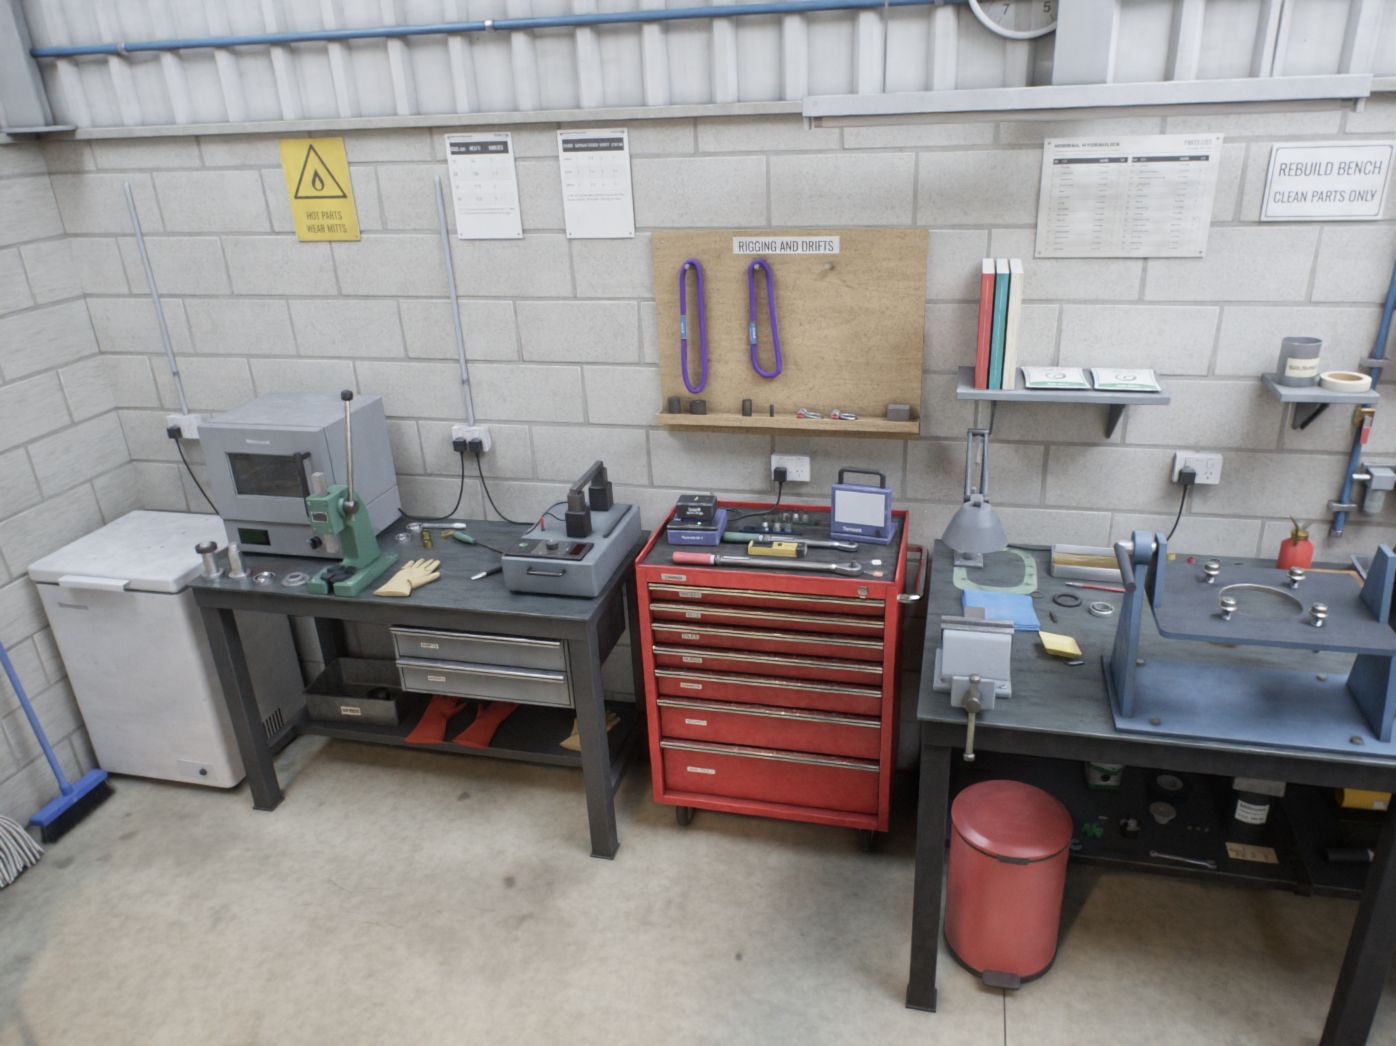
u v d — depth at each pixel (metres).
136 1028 2.635
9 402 3.232
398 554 3.207
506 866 3.128
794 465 3.079
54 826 3.350
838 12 2.589
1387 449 2.697
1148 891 2.925
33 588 3.358
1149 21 2.439
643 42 2.715
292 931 2.920
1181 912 2.848
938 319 2.836
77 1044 2.597
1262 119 2.463
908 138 2.666
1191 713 2.164
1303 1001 2.564
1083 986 2.633
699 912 2.922
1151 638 2.475
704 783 3.111
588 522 2.981
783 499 3.172
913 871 3.037
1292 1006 2.552
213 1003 2.698
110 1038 2.610
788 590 2.735
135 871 3.176
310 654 3.906
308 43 2.945
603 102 2.815
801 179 2.771
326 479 3.034
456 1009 2.648
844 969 2.715
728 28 2.647
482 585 2.982
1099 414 2.837
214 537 3.420
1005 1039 2.504
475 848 3.209
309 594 2.974
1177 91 2.249
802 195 2.788
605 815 3.071
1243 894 2.900
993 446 2.946
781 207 2.814
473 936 2.875
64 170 3.301
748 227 2.859
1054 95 2.309
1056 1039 2.493
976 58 2.557
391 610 2.936
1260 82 2.206
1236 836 2.823
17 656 3.316
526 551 2.881
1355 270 2.546
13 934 2.954
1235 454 2.795
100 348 3.555
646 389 3.129
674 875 3.063
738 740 3.015
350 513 2.912
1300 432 2.731
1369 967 2.225
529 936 2.866
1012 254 2.721
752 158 2.779
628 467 3.255
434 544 3.267
